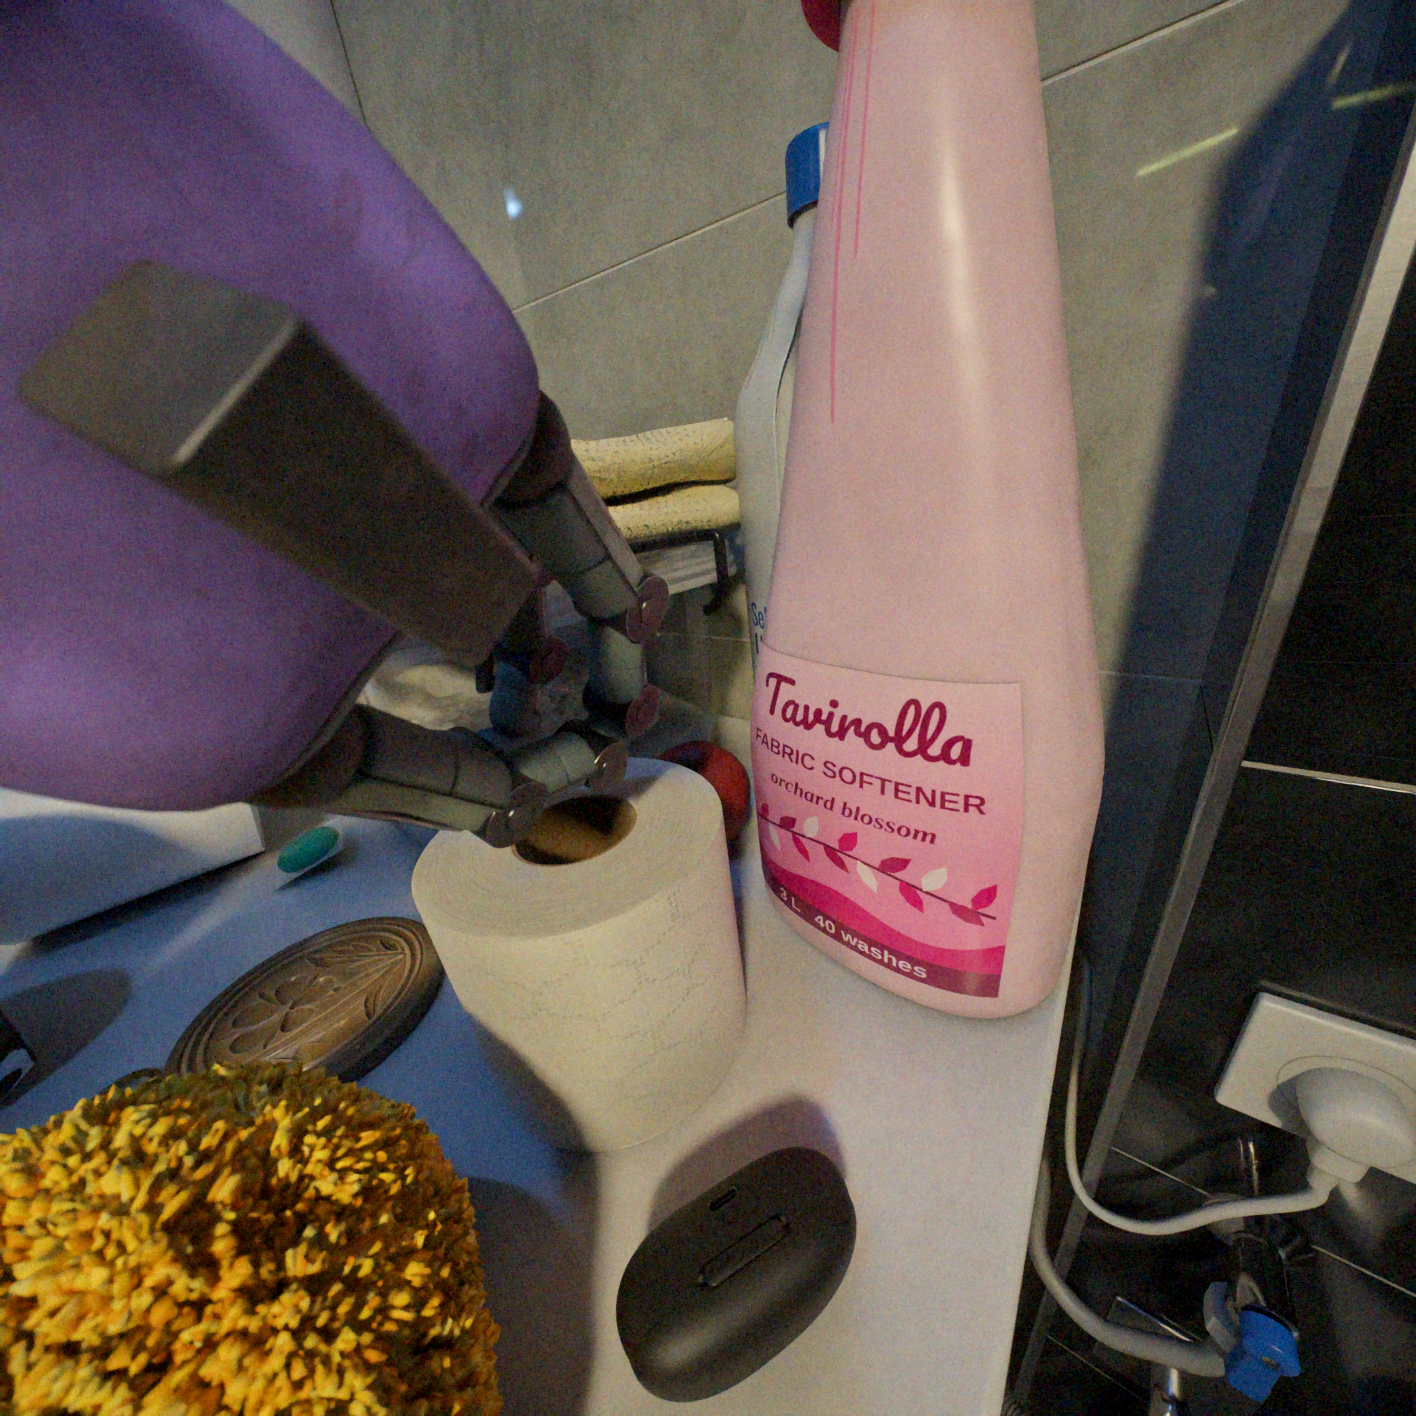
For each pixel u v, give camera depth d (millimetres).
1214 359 277
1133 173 267
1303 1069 275
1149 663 344
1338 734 224
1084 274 291
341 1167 101
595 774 151
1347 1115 251
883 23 130
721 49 341
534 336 513
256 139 51
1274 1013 273
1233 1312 320
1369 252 177
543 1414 134
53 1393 68
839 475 171
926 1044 210
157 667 55
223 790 66
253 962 284
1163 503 310
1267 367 268
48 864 289
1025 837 174
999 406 143
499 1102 205
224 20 52
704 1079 194
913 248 138
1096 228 281
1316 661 219
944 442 149
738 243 381
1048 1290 476
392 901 318
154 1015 258
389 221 61
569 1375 139
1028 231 136
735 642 524
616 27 369
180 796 64
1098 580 342
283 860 343
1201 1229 360
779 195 356
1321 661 218
